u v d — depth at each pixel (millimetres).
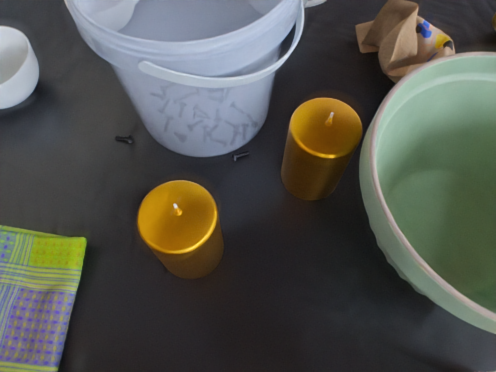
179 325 388
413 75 333
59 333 371
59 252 400
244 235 428
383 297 399
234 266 413
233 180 457
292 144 366
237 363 373
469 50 544
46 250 403
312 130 354
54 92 513
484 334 382
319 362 373
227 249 421
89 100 507
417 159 434
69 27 564
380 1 585
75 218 437
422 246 413
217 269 412
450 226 422
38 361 359
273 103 504
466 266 403
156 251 316
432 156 436
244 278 408
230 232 429
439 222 425
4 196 449
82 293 402
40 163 467
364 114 496
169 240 311
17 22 570
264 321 390
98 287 404
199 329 387
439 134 416
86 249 422
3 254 407
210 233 318
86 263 415
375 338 382
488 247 412
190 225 315
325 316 391
